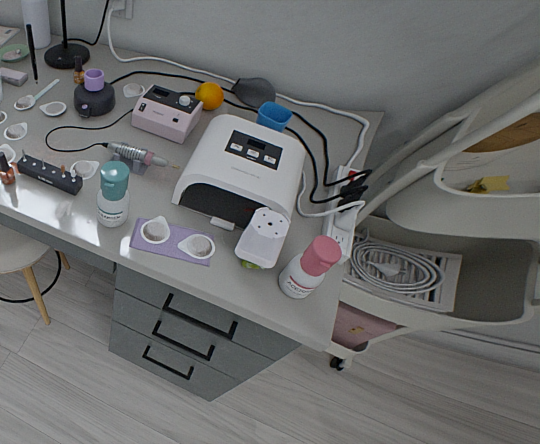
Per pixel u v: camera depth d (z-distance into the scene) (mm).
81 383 1273
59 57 912
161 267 619
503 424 1171
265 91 771
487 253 919
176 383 1147
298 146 624
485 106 741
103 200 615
